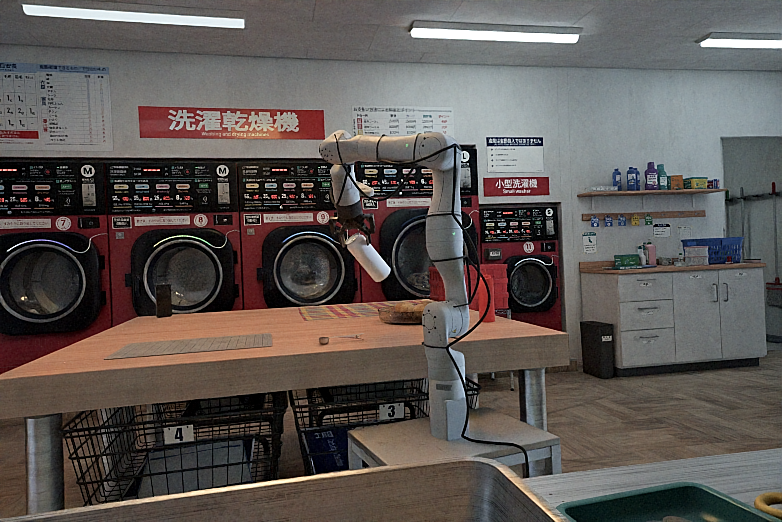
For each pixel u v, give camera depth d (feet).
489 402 12.446
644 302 14.296
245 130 13.905
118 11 11.111
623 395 12.649
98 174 13.082
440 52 14.236
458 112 15.125
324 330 6.368
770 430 10.069
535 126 15.606
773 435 9.811
